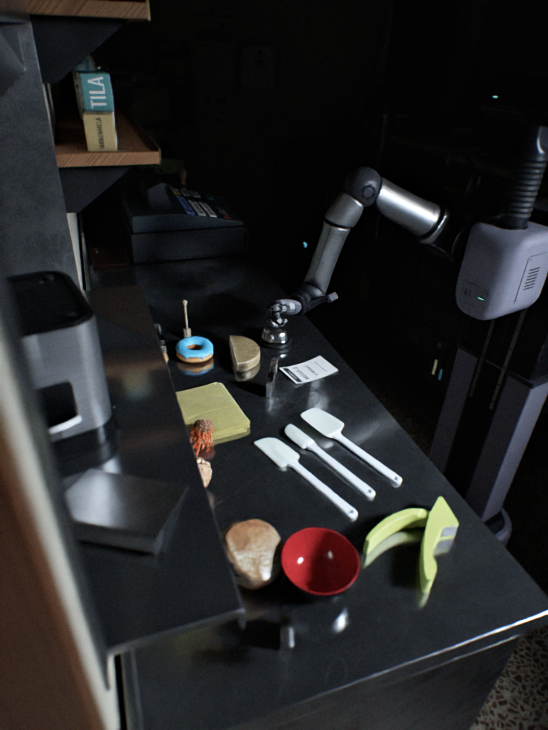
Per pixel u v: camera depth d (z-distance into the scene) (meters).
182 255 1.850
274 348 1.342
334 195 3.405
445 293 2.458
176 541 0.628
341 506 0.889
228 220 1.848
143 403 0.861
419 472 0.977
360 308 3.343
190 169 4.216
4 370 0.276
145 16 1.038
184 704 0.625
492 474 1.581
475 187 2.848
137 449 0.765
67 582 0.370
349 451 1.021
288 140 4.293
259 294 1.635
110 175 1.246
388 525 0.826
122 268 1.779
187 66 3.769
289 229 4.279
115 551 0.613
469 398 1.576
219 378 1.225
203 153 4.182
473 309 1.252
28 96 0.994
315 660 0.674
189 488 0.703
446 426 1.693
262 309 1.545
